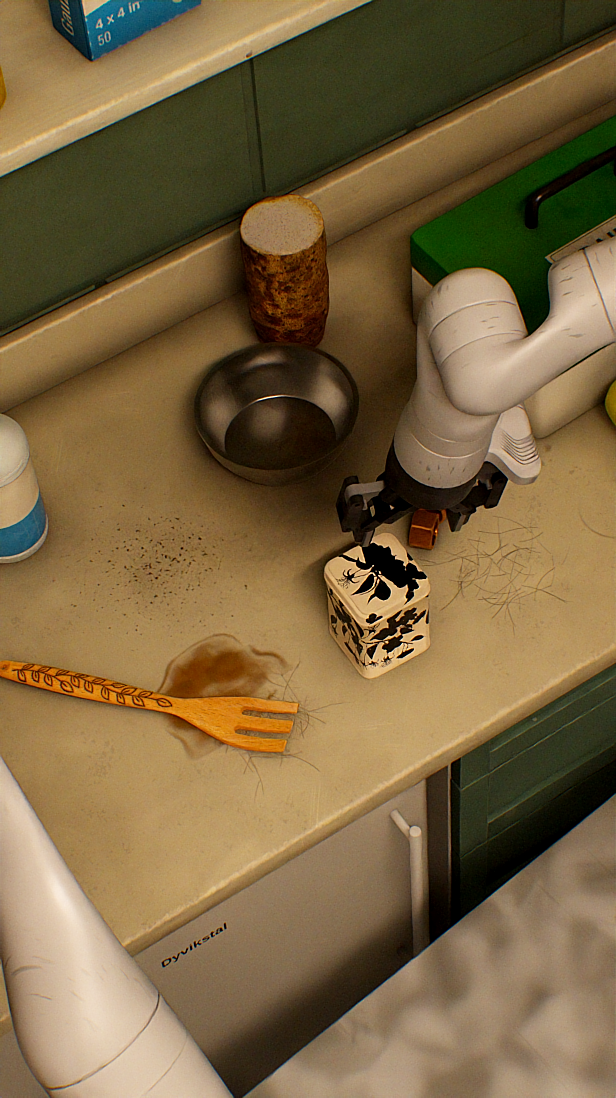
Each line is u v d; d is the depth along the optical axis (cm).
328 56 213.8
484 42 226.0
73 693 196.9
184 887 185.1
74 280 215.0
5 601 205.0
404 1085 171.8
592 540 205.3
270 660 199.0
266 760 192.4
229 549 207.2
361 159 226.4
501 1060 172.6
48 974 125.1
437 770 194.1
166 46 174.3
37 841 125.6
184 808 189.9
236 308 226.6
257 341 223.6
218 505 210.6
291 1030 223.1
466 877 226.0
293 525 208.5
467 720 193.8
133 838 188.4
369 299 226.3
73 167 204.0
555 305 145.6
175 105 206.2
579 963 177.4
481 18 223.1
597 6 232.8
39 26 176.8
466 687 195.9
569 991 175.9
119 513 210.7
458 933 179.7
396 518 172.5
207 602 203.5
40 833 125.8
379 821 200.4
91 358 221.5
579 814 234.3
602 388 213.4
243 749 193.3
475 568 204.1
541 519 207.2
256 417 216.7
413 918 211.1
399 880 212.5
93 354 221.2
